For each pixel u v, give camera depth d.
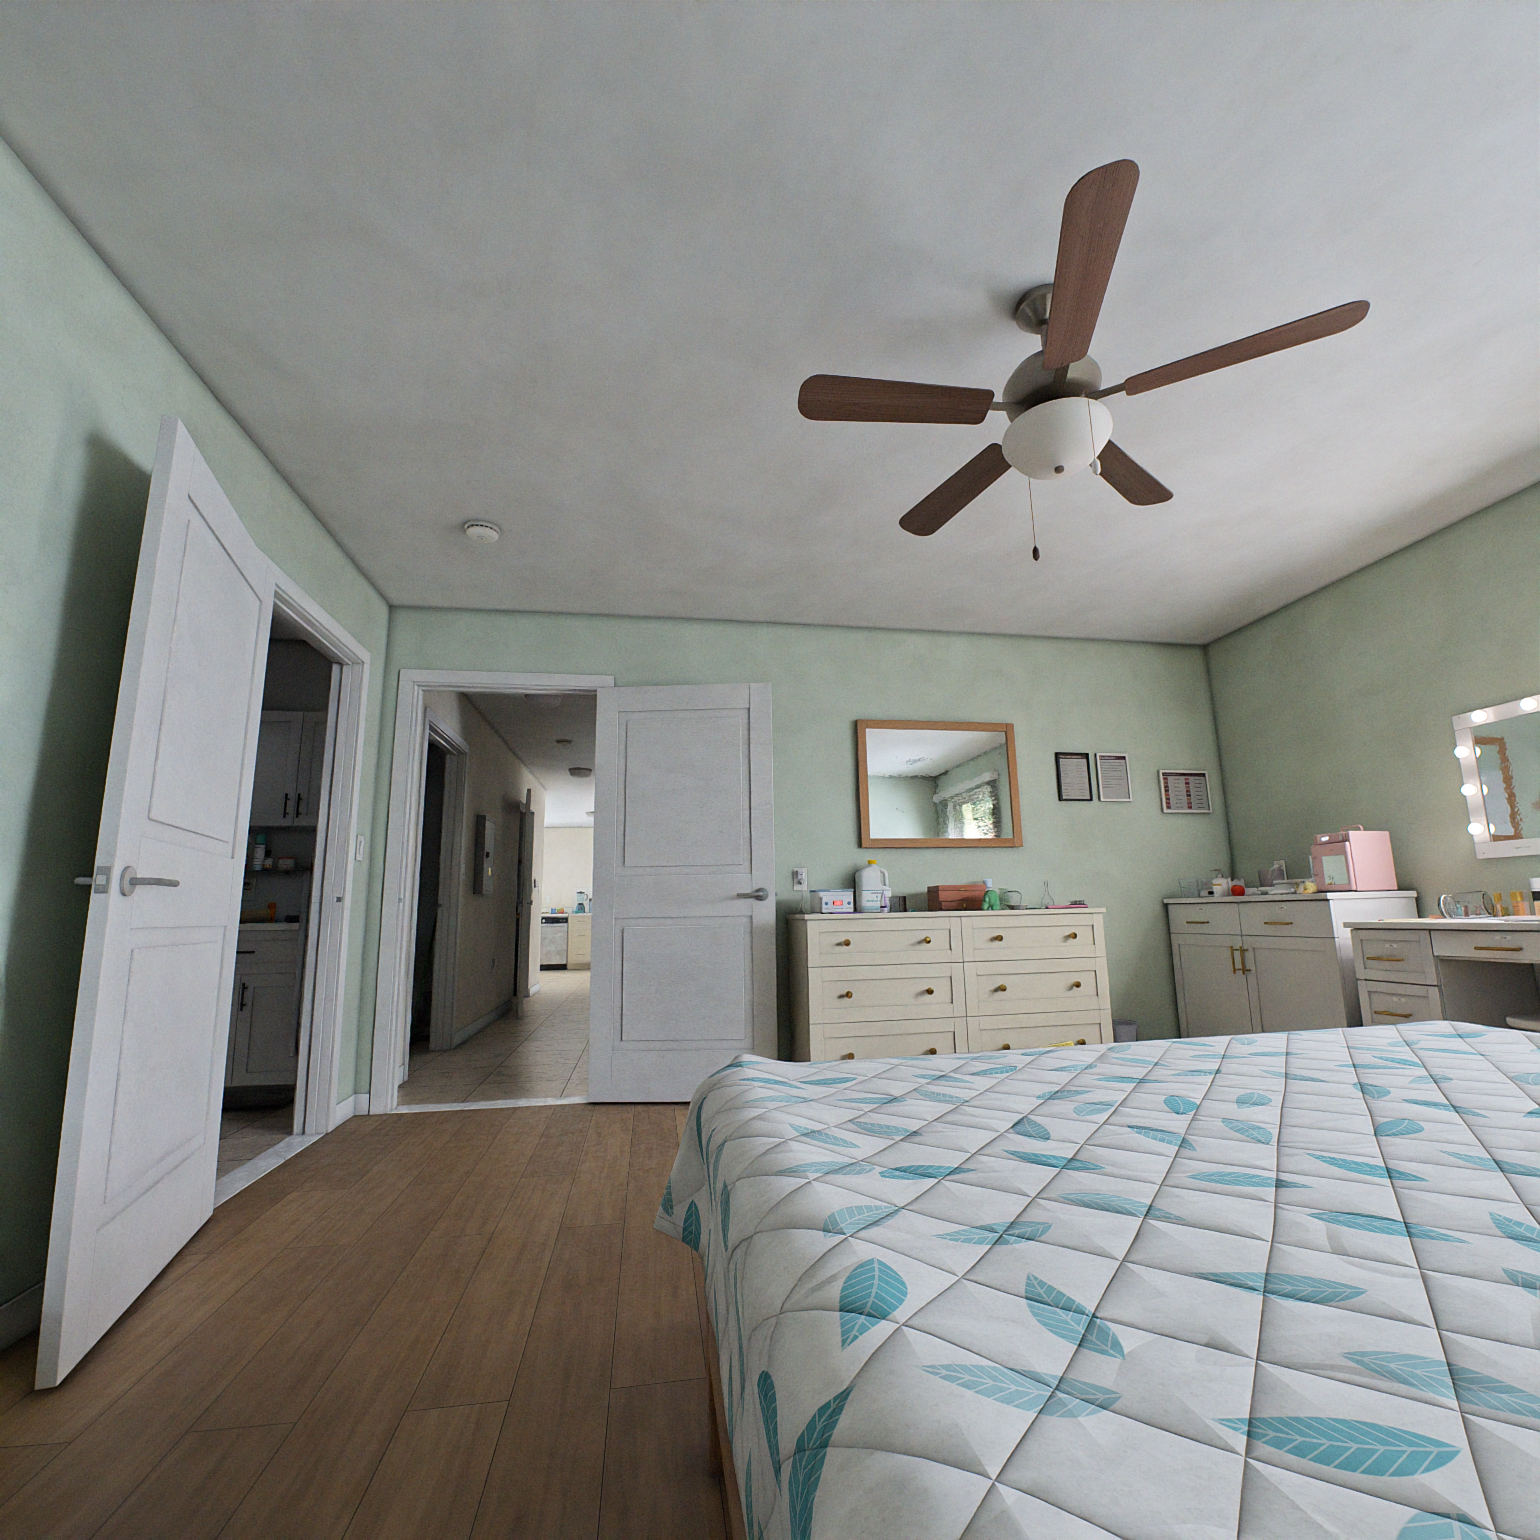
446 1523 1.034
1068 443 1.767
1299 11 1.264
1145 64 1.353
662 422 2.365
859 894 3.749
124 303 1.784
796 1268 0.540
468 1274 1.789
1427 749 3.170
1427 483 2.763
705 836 3.616
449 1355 1.450
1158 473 2.690
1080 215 1.315
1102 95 1.408
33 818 1.550
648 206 1.628
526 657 3.777
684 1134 1.183
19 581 1.504
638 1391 1.334
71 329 1.620
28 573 1.526
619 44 1.310
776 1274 0.545
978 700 4.174
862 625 4.098
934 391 1.794
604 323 1.957
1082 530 3.098
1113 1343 0.441
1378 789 3.392
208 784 1.985
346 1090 3.212
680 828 3.628
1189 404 2.315
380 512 2.846
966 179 1.578
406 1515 1.048
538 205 1.618
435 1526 1.029
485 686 3.719
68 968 1.649
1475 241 1.724
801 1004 3.411
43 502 1.560
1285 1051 1.291
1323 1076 1.098
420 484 2.669
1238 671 4.239
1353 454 2.580
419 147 1.481
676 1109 3.310
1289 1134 0.830
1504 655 2.870
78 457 1.655
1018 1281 0.520
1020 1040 3.395
